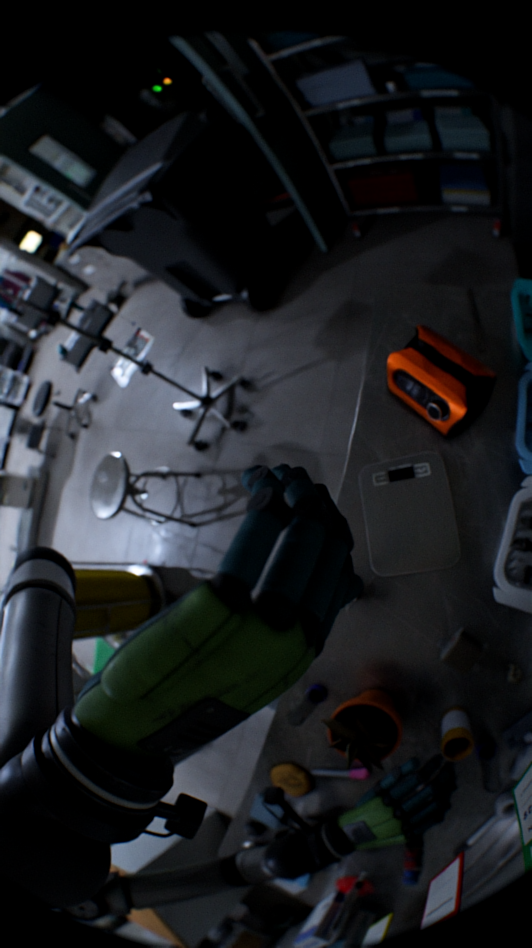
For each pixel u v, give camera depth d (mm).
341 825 242
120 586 1464
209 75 522
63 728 87
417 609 428
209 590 98
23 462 3532
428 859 279
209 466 1787
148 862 844
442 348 382
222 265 1406
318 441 1476
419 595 431
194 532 1768
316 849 221
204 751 1503
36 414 2286
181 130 785
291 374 1609
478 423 419
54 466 2907
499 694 331
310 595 126
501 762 292
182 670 94
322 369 1521
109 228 1068
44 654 174
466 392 390
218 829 1275
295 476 155
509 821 237
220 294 1846
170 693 94
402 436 482
